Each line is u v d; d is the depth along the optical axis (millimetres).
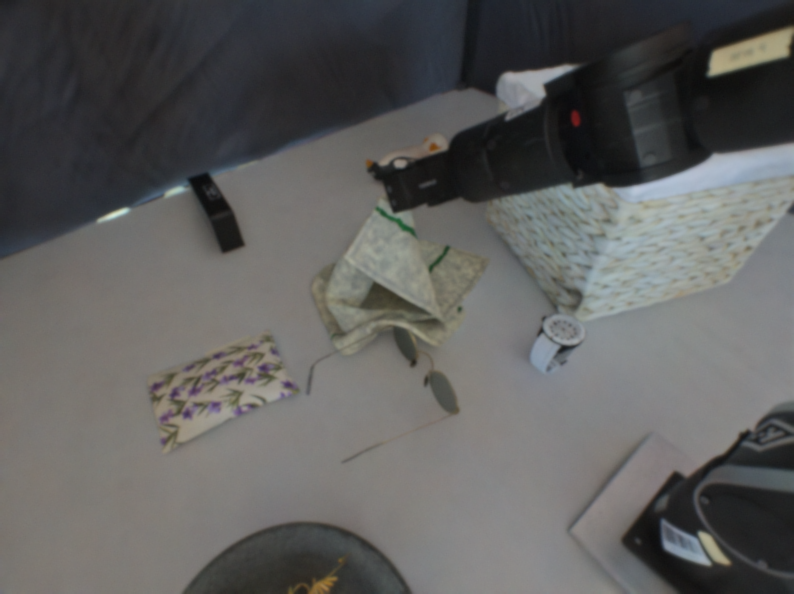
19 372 485
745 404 435
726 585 293
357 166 786
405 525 366
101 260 620
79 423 439
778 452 241
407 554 350
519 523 364
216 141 745
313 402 451
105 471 403
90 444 423
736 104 175
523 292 554
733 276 565
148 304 556
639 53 201
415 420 434
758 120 173
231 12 644
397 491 386
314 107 832
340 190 732
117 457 413
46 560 351
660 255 455
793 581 251
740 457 252
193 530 366
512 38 896
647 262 456
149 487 392
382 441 419
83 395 462
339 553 306
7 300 568
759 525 229
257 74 722
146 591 335
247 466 405
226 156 772
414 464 402
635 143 216
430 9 867
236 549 302
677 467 383
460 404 445
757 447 252
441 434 422
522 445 412
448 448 412
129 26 579
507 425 427
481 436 420
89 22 550
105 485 394
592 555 342
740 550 248
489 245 621
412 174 298
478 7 908
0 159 565
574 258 467
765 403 435
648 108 206
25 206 614
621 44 737
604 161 241
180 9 603
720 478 241
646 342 493
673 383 455
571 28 789
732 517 242
